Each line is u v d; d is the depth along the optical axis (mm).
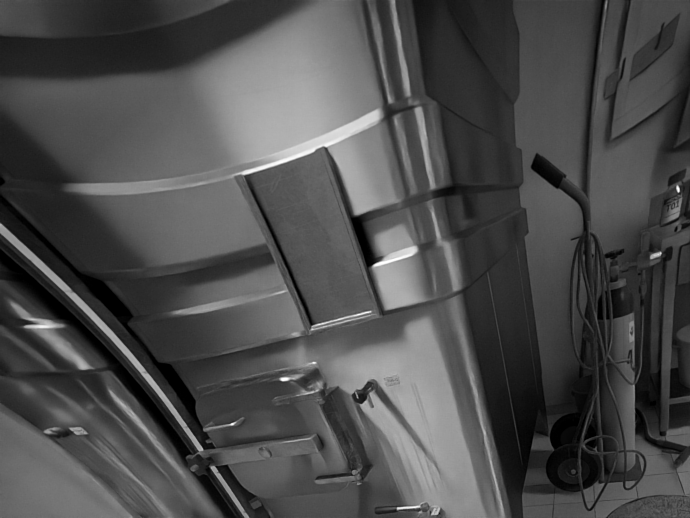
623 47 1875
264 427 1137
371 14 729
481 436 1105
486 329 1123
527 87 1963
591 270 1474
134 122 880
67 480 820
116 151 913
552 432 2154
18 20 865
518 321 1640
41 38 872
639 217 2091
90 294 1072
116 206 944
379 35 736
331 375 1075
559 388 2669
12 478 783
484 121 1233
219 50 796
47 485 803
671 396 2083
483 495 1205
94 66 863
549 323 2451
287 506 1409
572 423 2093
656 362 2337
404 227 841
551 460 1885
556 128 1995
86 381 1274
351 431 1167
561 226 2166
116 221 960
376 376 1049
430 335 958
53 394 1323
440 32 887
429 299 894
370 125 757
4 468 777
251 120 820
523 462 1626
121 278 1049
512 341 1486
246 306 990
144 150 897
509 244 1422
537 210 2149
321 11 741
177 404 1200
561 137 2004
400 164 773
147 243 966
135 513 936
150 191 909
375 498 1301
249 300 981
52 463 813
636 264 1531
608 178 2039
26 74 903
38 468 795
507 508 1266
